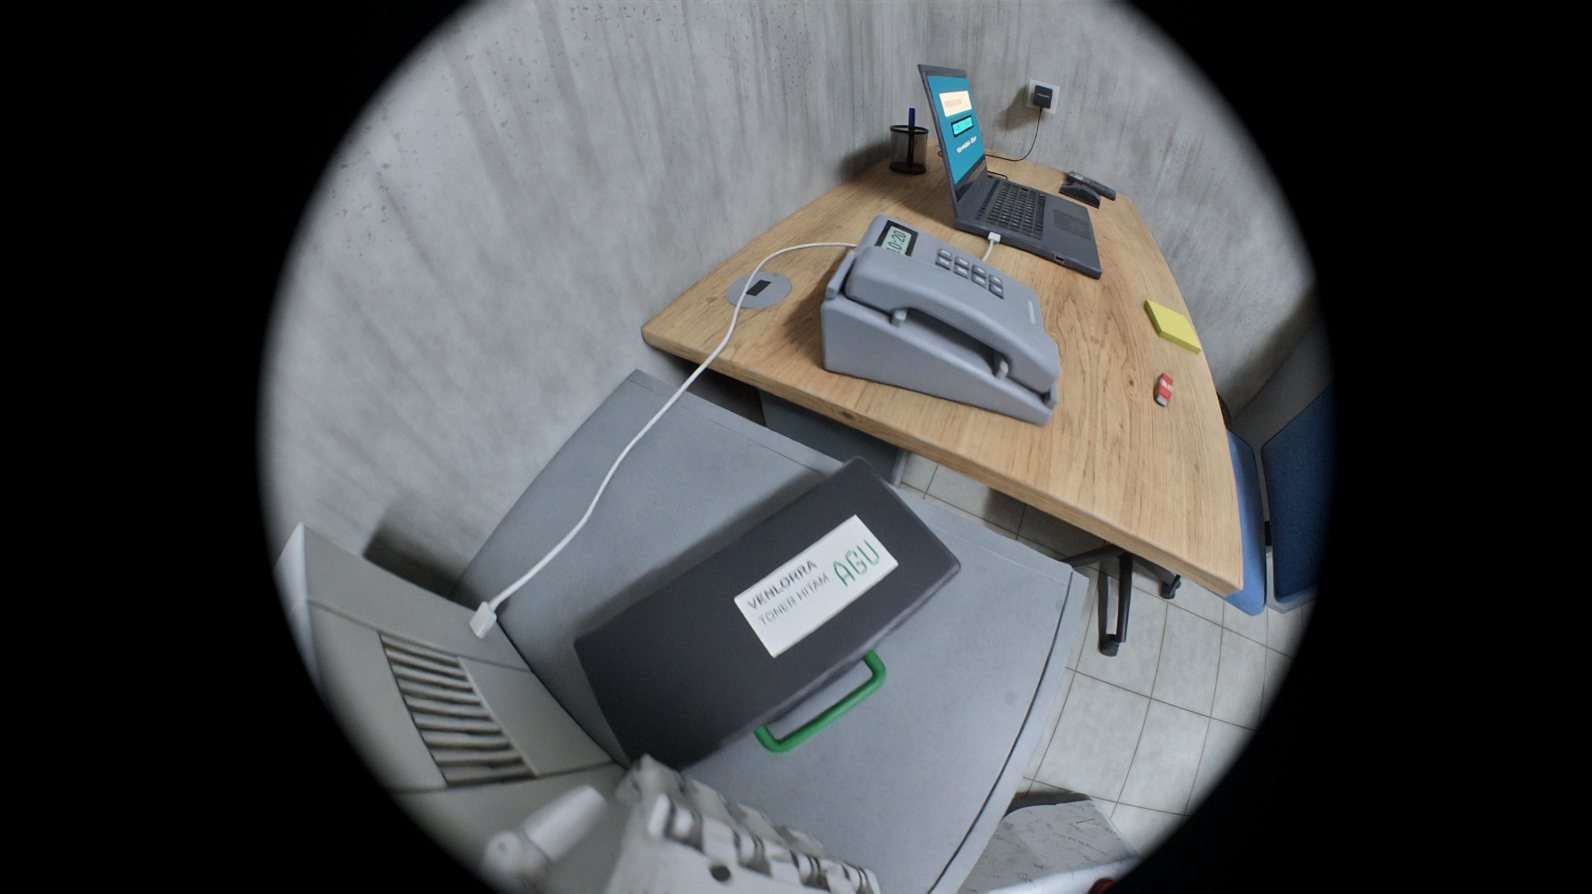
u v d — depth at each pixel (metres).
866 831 0.156
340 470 0.150
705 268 0.452
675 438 0.352
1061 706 0.654
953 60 0.704
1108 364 0.314
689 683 0.182
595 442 0.358
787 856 0.065
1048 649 0.212
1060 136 0.713
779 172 0.482
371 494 0.178
